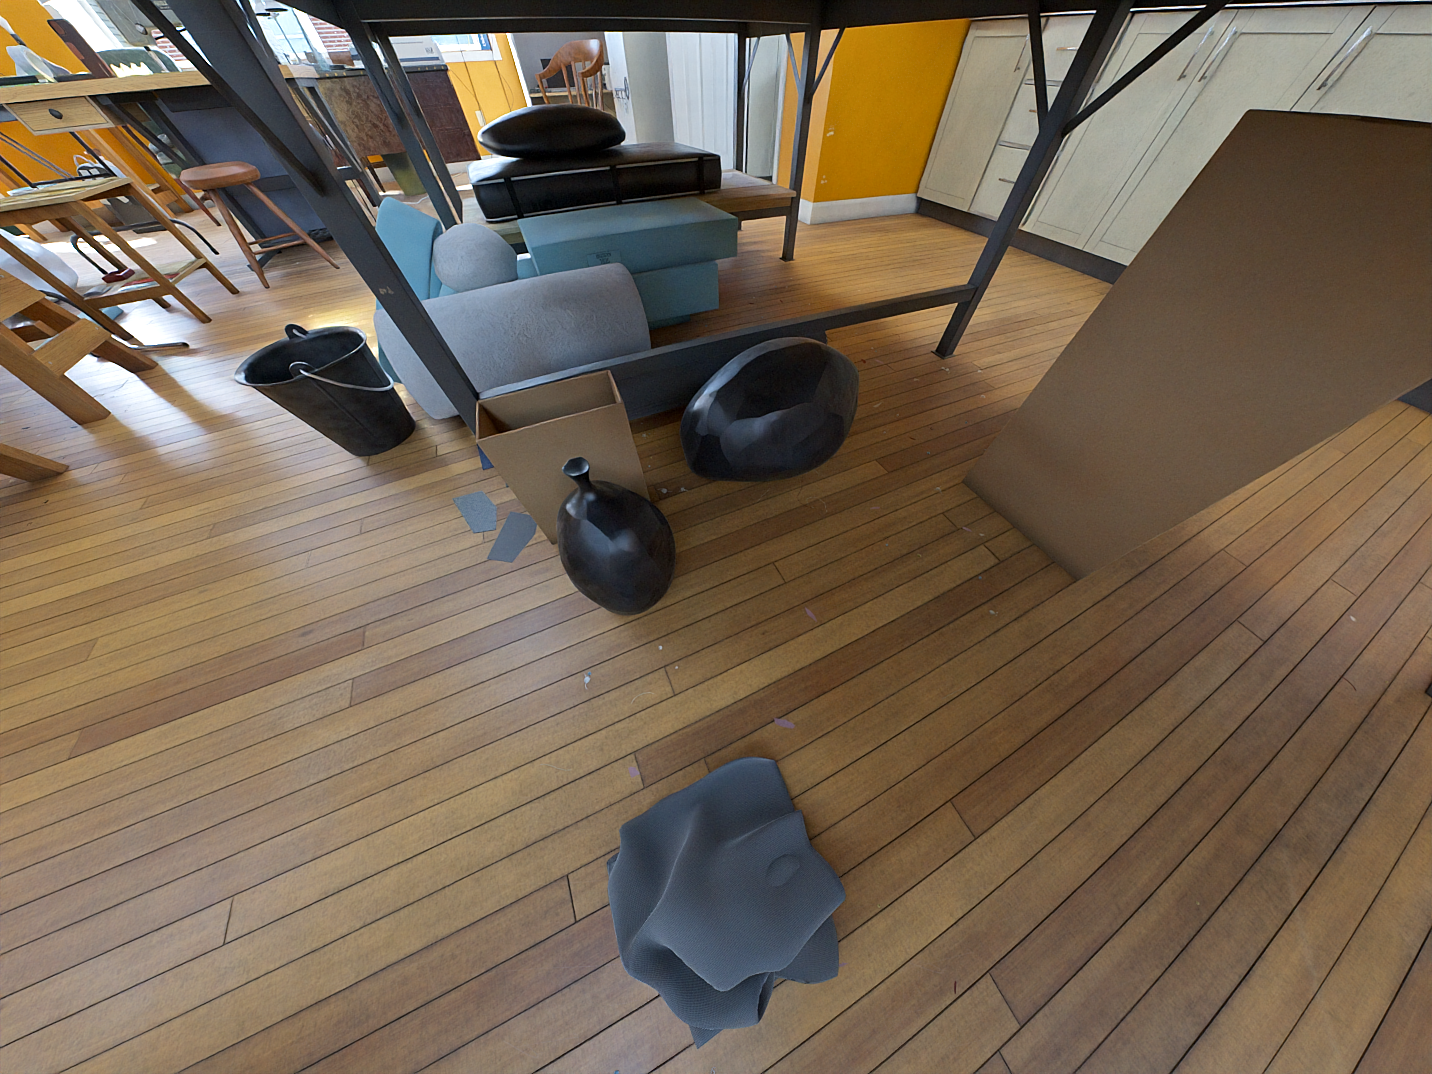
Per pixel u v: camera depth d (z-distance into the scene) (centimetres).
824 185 219.1
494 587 75.1
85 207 122.2
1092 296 168.0
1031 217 193.2
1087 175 167.2
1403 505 88.1
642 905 42.8
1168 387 52.1
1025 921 45.1
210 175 153.1
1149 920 44.6
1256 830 49.7
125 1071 36.5
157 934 43.3
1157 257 48.0
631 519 55.7
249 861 48.2
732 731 59.4
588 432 62.5
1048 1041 38.8
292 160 39.5
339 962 42.6
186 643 67.3
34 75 129.4
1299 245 37.9
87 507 89.3
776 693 62.9
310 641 67.9
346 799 53.0
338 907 45.7
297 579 76.1
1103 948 43.2
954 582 75.4
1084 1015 39.9
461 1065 38.0
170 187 299.8
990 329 144.4
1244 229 40.7
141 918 44.2
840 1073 37.9
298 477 95.2
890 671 64.9
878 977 42.4
